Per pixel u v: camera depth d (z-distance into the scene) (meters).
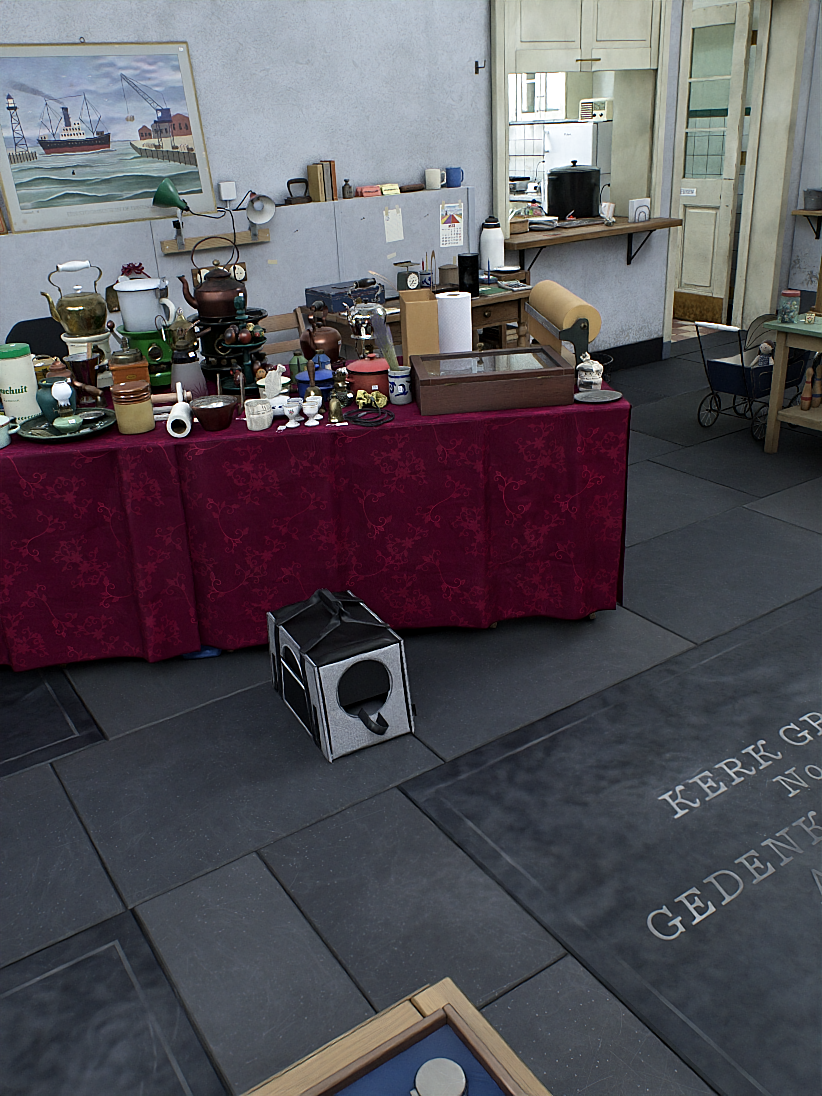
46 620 2.902
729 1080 1.659
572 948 1.939
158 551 2.846
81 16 3.815
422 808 2.360
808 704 2.668
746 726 2.590
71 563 2.841
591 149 7.273
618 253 5.810
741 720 2.616
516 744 2.572
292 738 2.653
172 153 4.118
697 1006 1.798
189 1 4.017
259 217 4.221
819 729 2.560
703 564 3.509
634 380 5.892
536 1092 0.854
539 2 4.902
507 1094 0.840
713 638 3.032
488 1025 0.920
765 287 6.735
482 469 2.817
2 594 2.826
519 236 5.343
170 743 2.663
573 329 2.949
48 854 2.277
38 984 1.928
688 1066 1.697
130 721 2.773
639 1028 1.763
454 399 2.787
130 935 2.033
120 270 4.104
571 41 5.090
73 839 2.320
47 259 3.929
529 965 1.906
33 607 2.877
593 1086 1.663
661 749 2.518
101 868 2.223
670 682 2.806
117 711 2.825
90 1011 1.862
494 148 5.051
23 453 2.691
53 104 3.831
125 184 4.039
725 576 3.411
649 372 6.047
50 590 2.870
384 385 2.975
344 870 2.176
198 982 1.912
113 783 2.513
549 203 6.169
